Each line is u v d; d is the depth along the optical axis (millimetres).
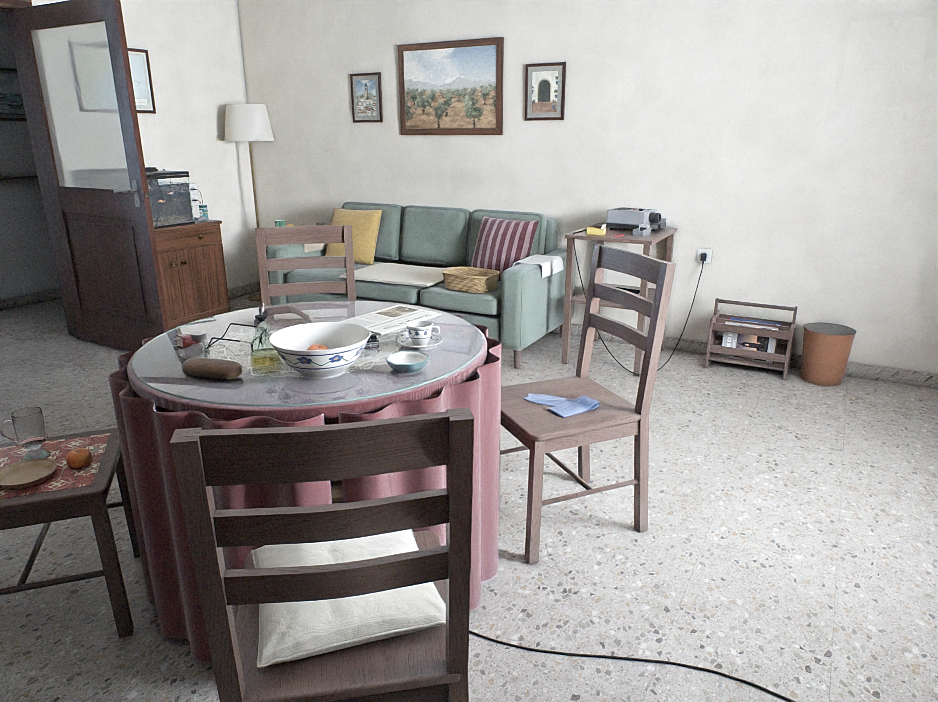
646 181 4093
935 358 3602
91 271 4237
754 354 3806
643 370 2151
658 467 2781
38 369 3955
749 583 2063
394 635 1186
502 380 3764
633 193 4152
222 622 999
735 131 3778
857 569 2128
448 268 4433
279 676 1126
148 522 1693
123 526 2370
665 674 1717
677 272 4151
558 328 4645
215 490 1545
